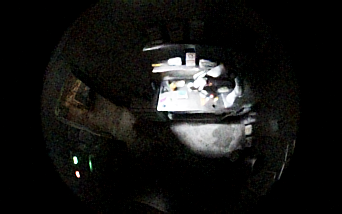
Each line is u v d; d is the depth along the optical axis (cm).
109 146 179.8
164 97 132.1
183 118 188.1
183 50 88.4
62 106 342.7
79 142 88.0
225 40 59.5
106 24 37.5
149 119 196.7
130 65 113.6
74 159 55.0
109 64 104.2
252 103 95.9
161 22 52.9
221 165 145.2
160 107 129.8
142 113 150.3
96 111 279.3
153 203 66.7
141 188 113.9
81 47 47.9
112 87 173.6
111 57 91.3
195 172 152.4
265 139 84.9
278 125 49.5
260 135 106.0
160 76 140.8
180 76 136.4
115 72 125.3
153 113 144.8
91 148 123.3
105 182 118.9
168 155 180.0
